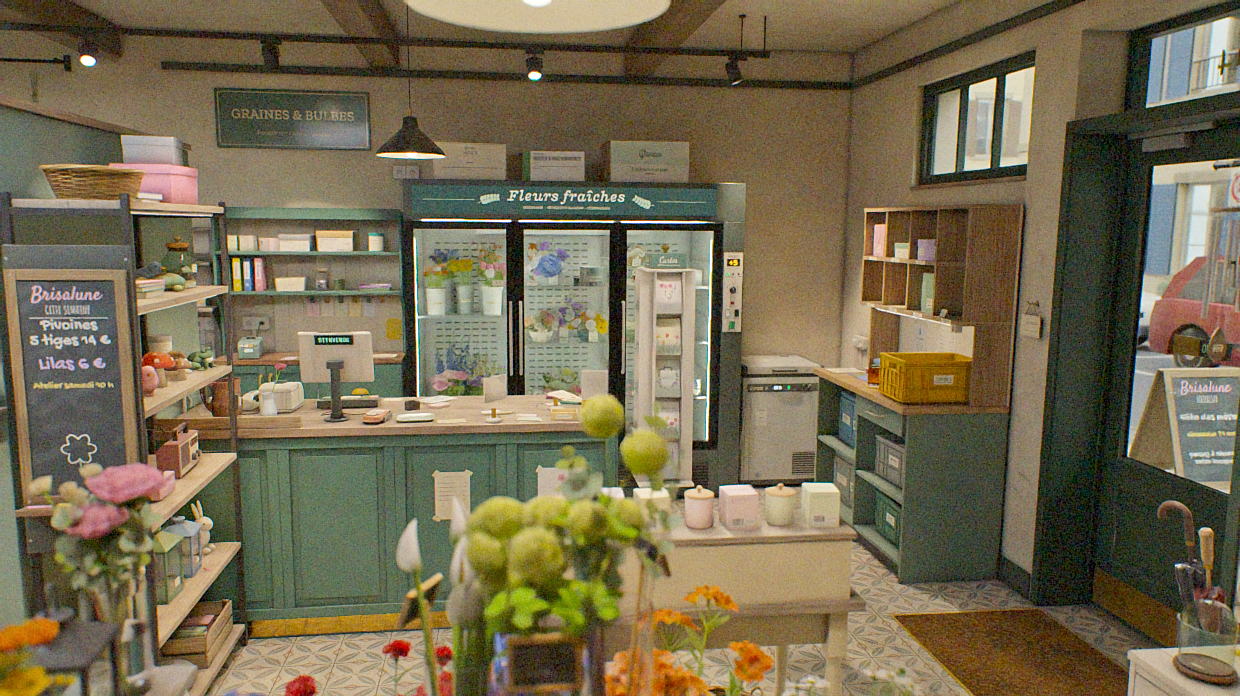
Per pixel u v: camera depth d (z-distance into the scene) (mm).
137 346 2660
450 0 1525
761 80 6247
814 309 6549
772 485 6155
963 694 3423
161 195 3141
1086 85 3917
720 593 2073
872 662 3664
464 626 1571
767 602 2357
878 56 5919
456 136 6054
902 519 4431
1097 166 3955
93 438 2652
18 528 2677
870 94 6049
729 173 6328
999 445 4438
